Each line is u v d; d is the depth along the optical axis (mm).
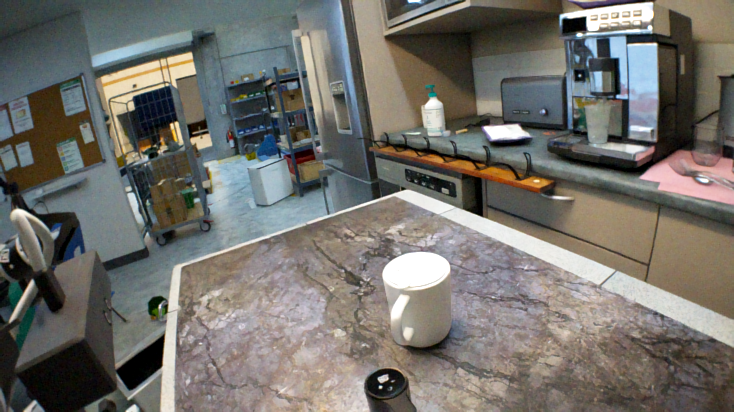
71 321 96
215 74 7892
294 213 3513
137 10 2719
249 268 734
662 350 325
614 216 660
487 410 326
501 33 1427
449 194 1109
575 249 787
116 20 2745
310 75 1938
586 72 741
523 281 531
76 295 116
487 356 401
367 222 874
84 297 114
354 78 1459
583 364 348
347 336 484
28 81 2081
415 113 1592
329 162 2080
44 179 2358
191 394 399
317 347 470
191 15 3493
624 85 660
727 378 251
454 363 401
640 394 284
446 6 1052
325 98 1805
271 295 618
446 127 1488
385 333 478
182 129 3132
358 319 518
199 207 3659
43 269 102
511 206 963
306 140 3985
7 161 2133
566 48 766
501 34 1430
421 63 1535
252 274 705
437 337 420
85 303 110
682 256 526
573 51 752
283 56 8543
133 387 1314
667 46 587
